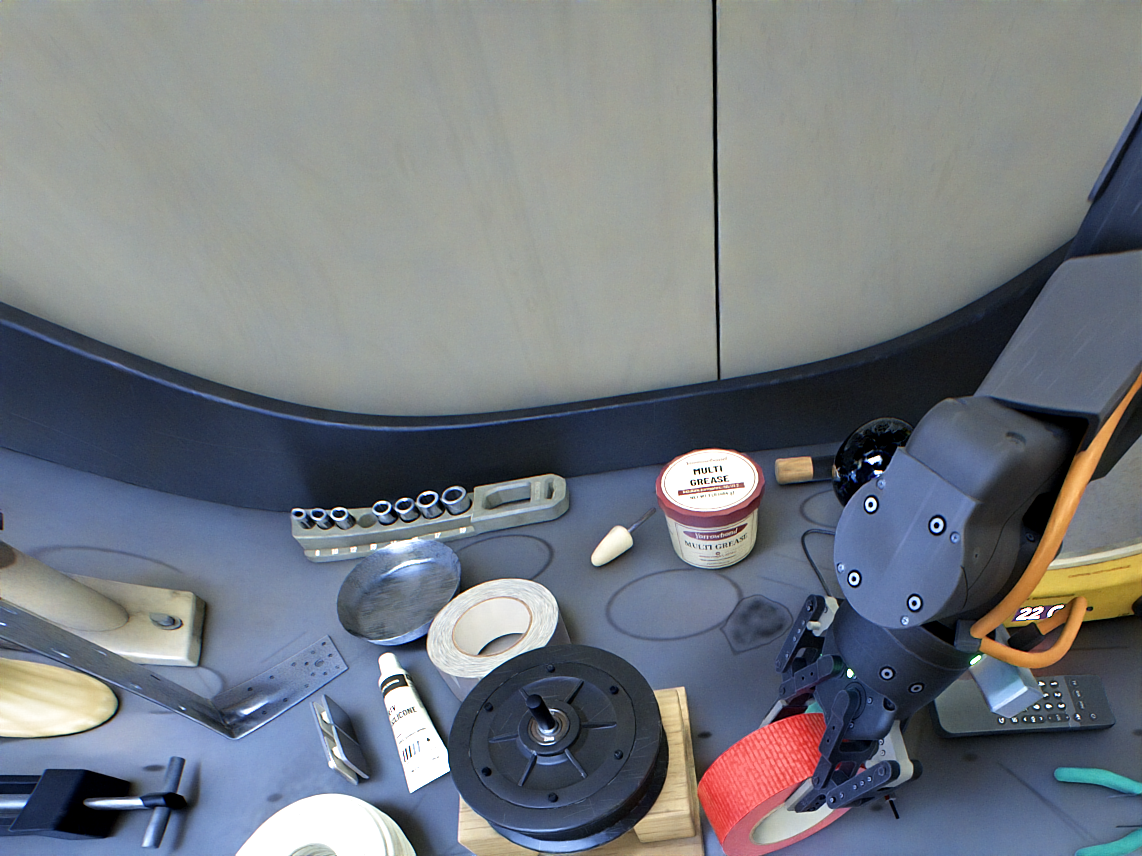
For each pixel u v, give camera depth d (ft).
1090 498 1.751
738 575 2.050
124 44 1.778
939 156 1.842
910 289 1.973
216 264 1.933
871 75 1.749
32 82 1.848
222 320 2.004
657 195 1.767
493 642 2.026
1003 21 1.781
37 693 1.959
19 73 1.847
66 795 1.829
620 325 1.914
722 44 1.686
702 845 1.677
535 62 1.681
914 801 1.718
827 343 2.018
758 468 1.875
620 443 2.181
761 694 1.877
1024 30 1.799
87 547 2.245
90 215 1.947
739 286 1.882
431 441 2.102
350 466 2.175
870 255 1.901
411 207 1.795
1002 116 1.848
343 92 1.731
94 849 1.849
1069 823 1.663
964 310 2.024
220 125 1.797
